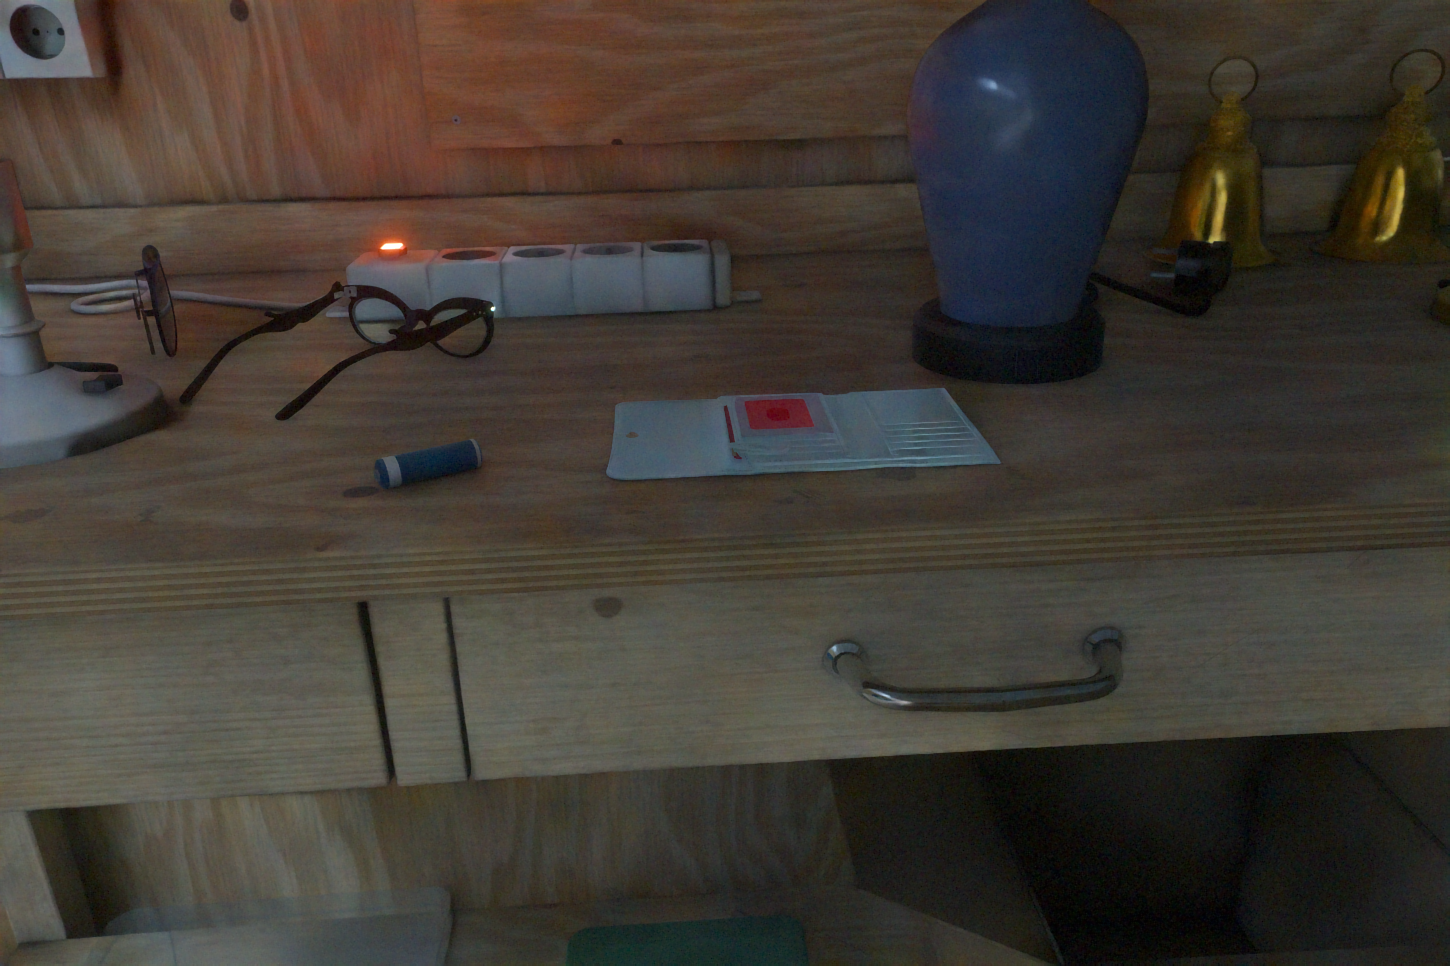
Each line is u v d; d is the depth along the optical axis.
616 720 0.542
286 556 0.460
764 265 0.969
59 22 0.897
